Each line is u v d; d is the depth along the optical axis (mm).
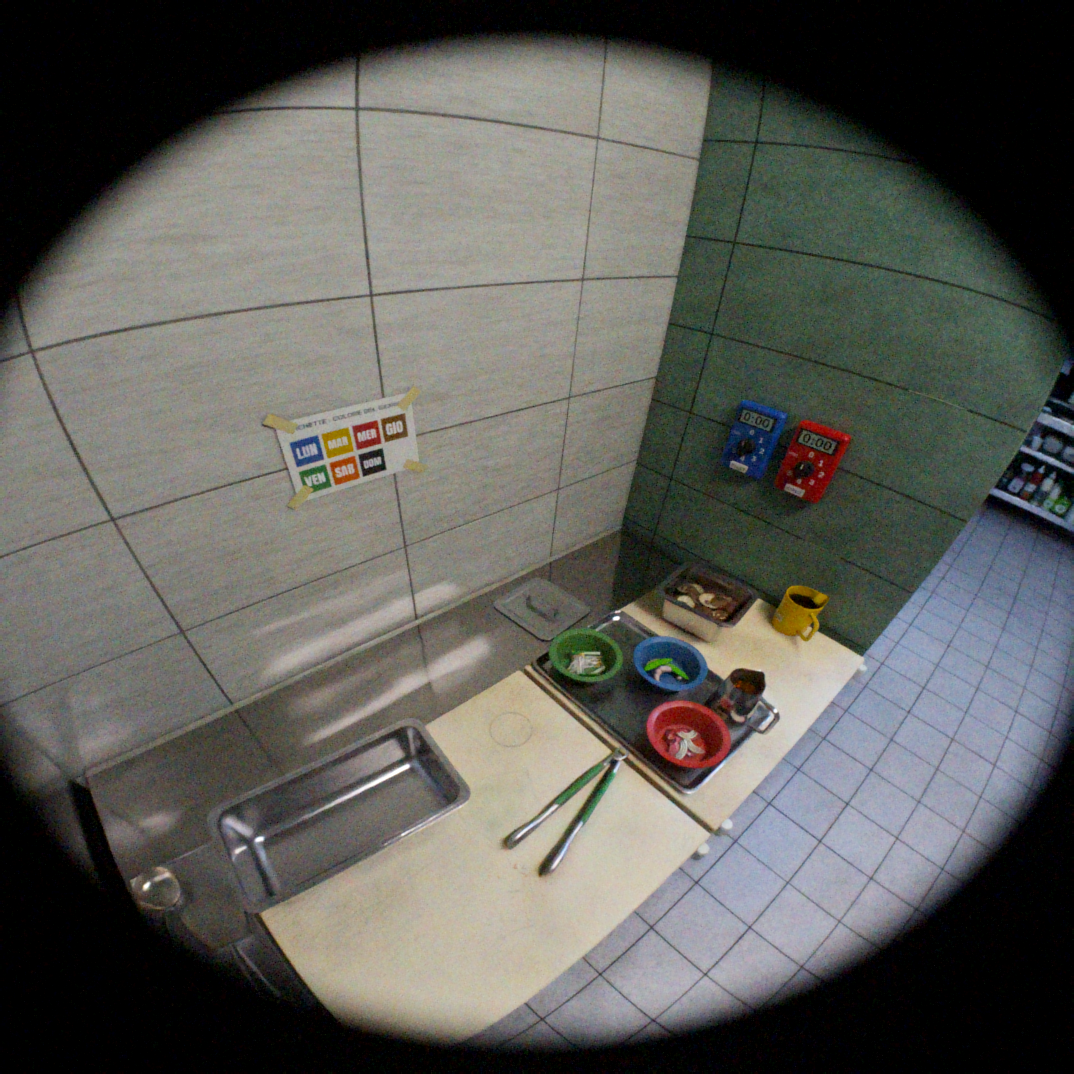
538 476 1102
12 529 516
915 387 781
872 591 993
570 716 896
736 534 1194
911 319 738
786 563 1124
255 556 766
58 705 667
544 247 775
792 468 989
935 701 1936
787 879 1368
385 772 783
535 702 917
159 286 490
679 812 753
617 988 1123
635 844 709
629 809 756
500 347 839
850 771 1676
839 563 1026
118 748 781
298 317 609
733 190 844
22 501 510
